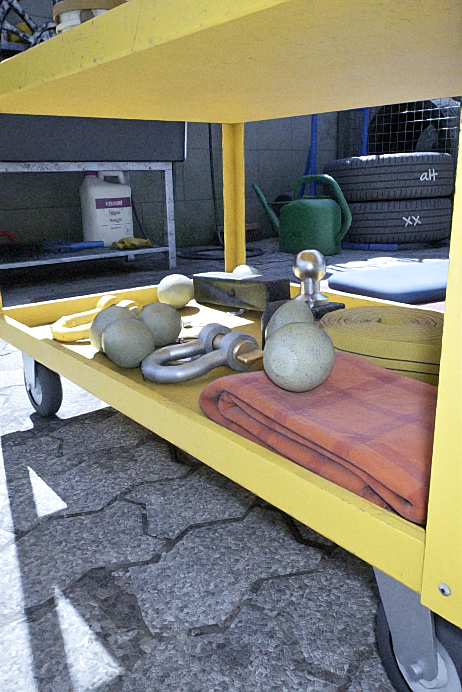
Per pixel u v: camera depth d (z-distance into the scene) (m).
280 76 0.573
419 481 0.376
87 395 0.994
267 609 0.497
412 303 1.107
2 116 1.767
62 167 1.936
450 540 0.295
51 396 0.861
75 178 2.576
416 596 0.362
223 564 0.556
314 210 2.550
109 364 0.722
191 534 0.604
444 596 0.304
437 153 2.649
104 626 0.481
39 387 0.884
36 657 0.451
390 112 3.278
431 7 0.340
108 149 2.004
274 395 0.495
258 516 0.632
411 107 3.180
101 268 2.369
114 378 0.579
